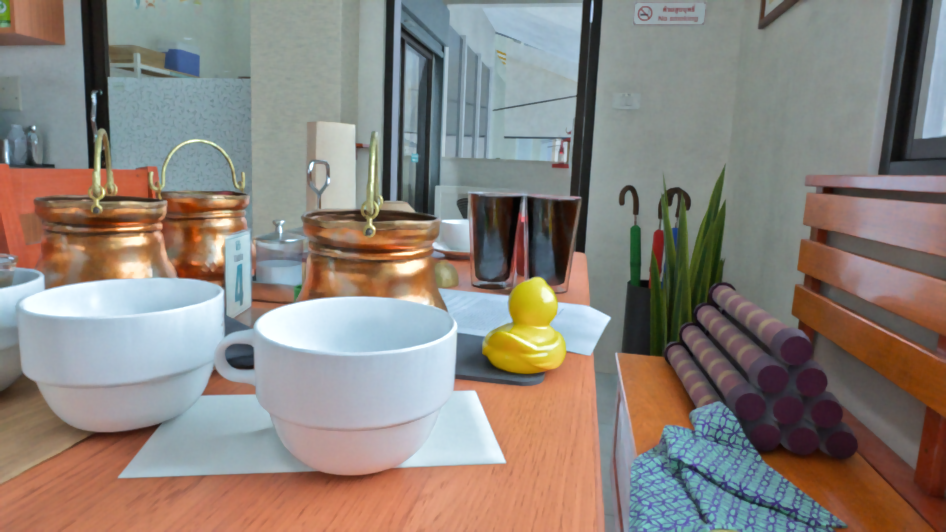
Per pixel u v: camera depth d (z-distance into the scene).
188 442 0.358
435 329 0.380
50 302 0.388
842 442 1.021
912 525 0.844
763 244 1.940
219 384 0.454
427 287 0.496
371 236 0.452
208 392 0.437
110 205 0.565
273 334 0.356
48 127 3.111
